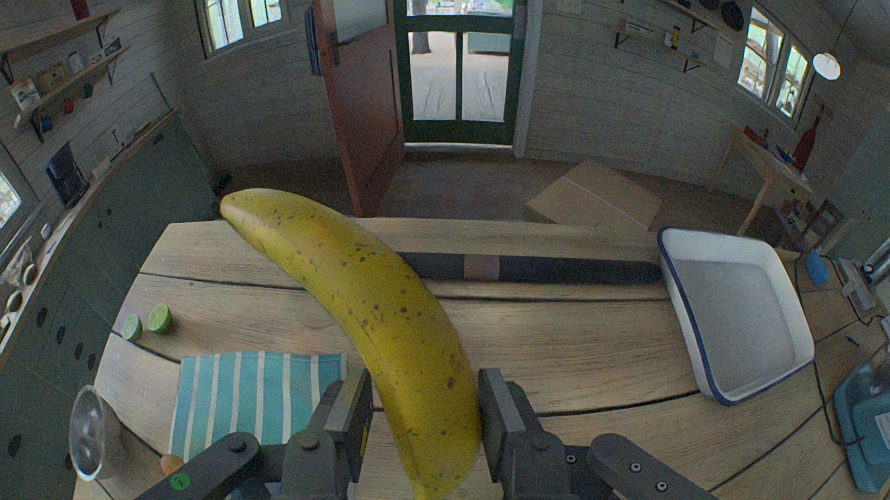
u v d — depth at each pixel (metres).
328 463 0.054
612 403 0.254
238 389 0.265
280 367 0.285
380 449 0.238
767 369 0.229
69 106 0.479
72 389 0.470
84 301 0.668
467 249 0.391
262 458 0.054
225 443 0.052
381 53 1.419
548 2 1.291
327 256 0.099
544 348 0.300
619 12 1.220
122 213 0.943
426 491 0.079
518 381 0.278
